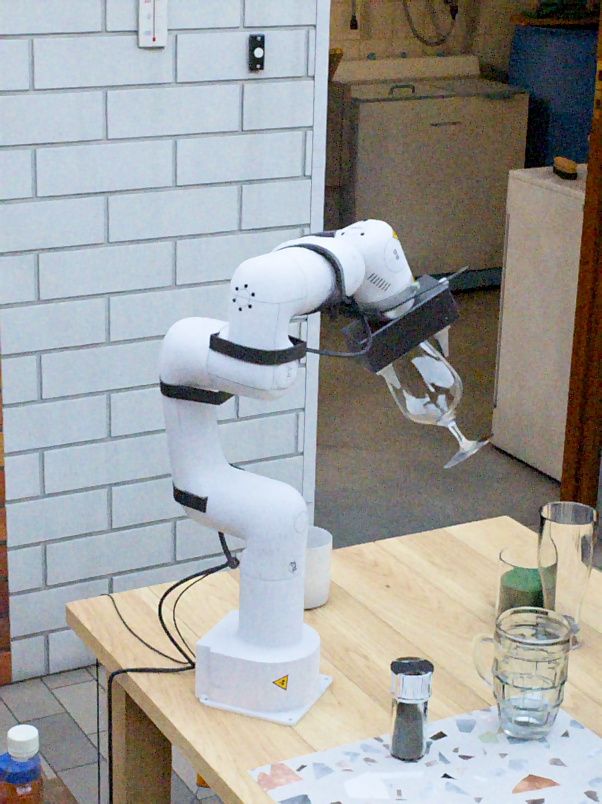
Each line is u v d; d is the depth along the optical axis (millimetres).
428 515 4496
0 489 3398
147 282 3417
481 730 2003
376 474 4776
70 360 3386
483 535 2567
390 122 6264
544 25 6756
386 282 2036
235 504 1983
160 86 3307
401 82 6637
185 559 3672
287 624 2010
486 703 2067
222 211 3450
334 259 1919
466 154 6473
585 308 4224
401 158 6336
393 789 1874
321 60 3455
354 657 2174
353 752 1947
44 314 3328
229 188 3442
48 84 3189
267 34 3378
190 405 1973
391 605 2324
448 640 2227
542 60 6604
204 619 2268
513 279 4783
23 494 3427
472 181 6524
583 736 1996
